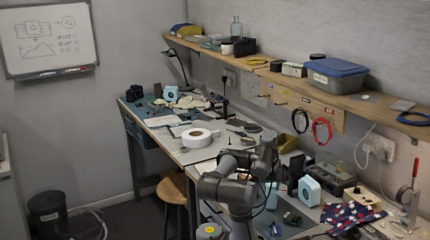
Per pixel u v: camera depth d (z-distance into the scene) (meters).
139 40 3.033
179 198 2.231
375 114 1.400
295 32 2.021
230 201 1.182
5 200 2.339
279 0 2.082
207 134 2.227
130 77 3.090
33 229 3.084
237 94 2.690
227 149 1.416
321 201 1.681
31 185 3.004
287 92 1.815
